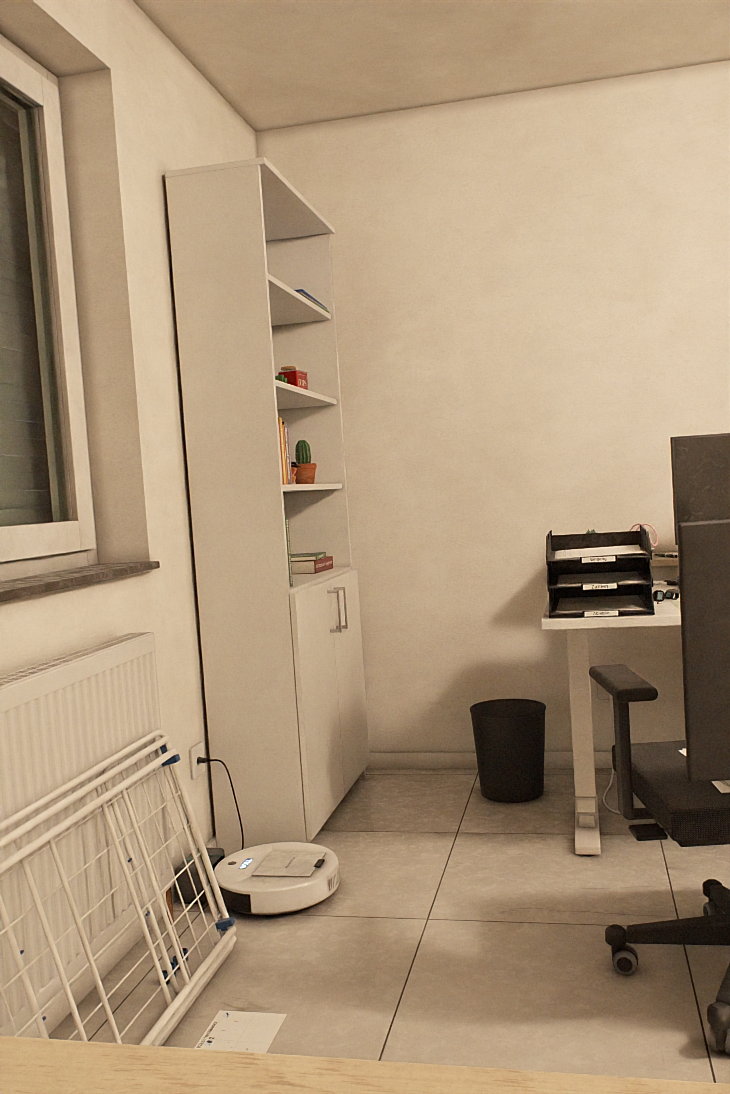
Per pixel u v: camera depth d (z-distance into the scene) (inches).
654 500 135.18
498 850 110.45
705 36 121.40
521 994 79.07
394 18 111.56
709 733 67.02
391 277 140.68
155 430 104.08
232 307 108.15
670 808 69.40
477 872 104.57
